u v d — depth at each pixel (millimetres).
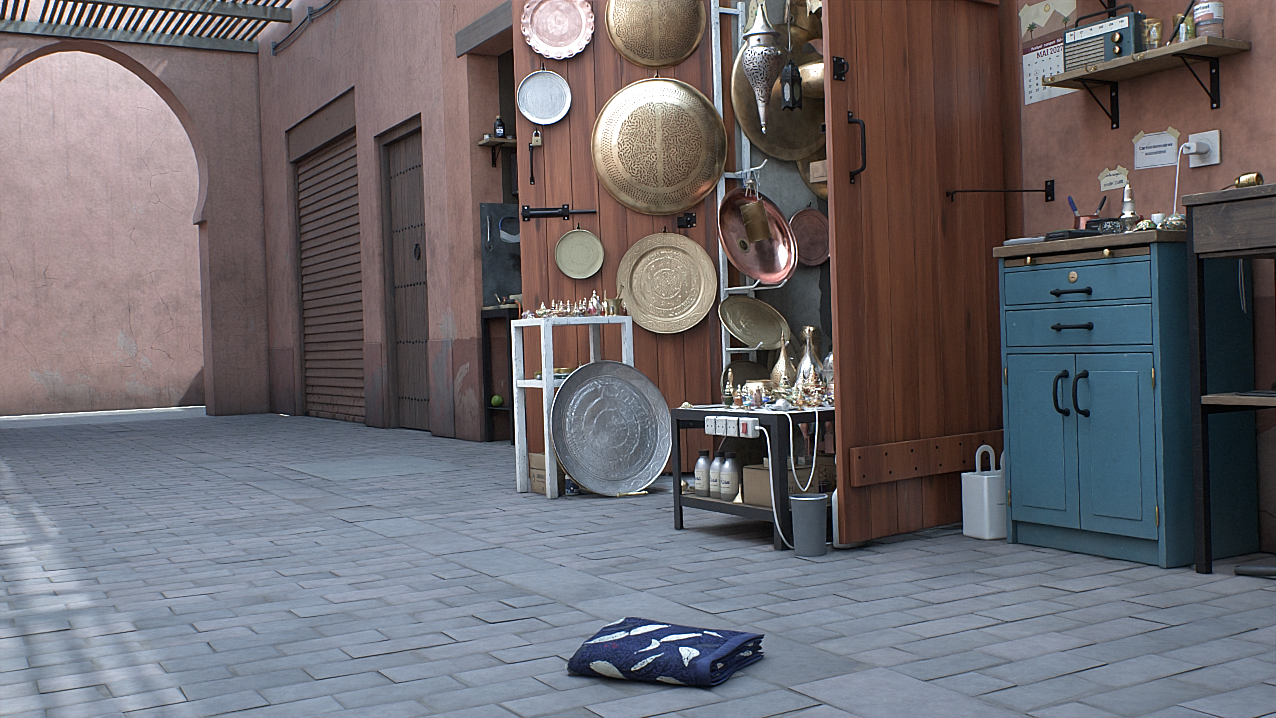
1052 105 3517
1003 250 3210
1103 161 3372
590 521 3913
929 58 3424
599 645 2095
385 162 8816
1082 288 2985
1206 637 2212
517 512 4178
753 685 2005
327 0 9708
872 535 3246
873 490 3250
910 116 3369
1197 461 2765
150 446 7916
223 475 5855
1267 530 2995
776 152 5142
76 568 3358
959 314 3500
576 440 4485
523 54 4991
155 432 9375
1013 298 3202
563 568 3100
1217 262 2931
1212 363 2920
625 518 3945
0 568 3417
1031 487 3169
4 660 2341
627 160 4949
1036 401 3144
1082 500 3032
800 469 3344
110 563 3426
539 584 2910
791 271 5013
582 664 2078
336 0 9500
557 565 3145
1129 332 2895
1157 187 3228
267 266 11756
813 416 3306
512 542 3565
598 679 2070
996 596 2610
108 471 6244
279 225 11297
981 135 3577
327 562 3316
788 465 3368
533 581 2948
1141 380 2871
